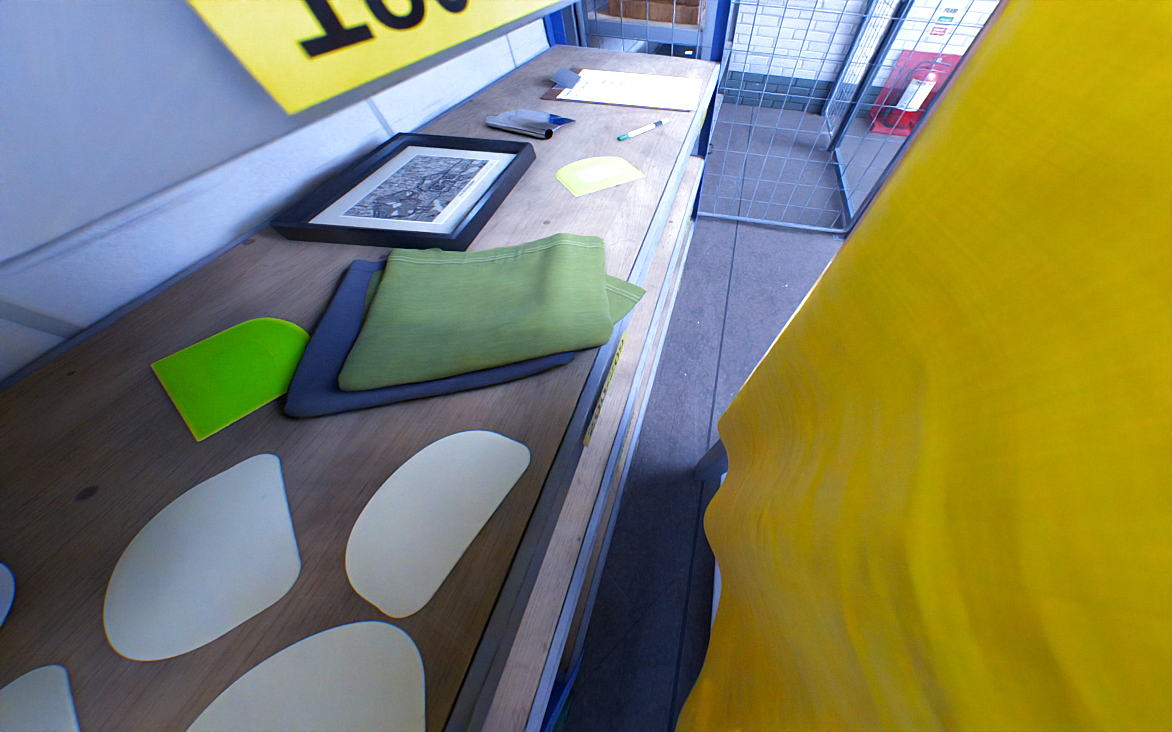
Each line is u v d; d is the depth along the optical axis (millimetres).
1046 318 77
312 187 567
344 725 211
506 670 467
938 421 97
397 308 391
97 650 226
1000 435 75
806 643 142
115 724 207
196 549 261
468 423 334
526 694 454
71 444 303
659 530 943
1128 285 64
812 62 2650
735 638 272
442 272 448
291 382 329
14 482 283
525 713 443
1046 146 77
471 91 858
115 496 280
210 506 278
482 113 783
